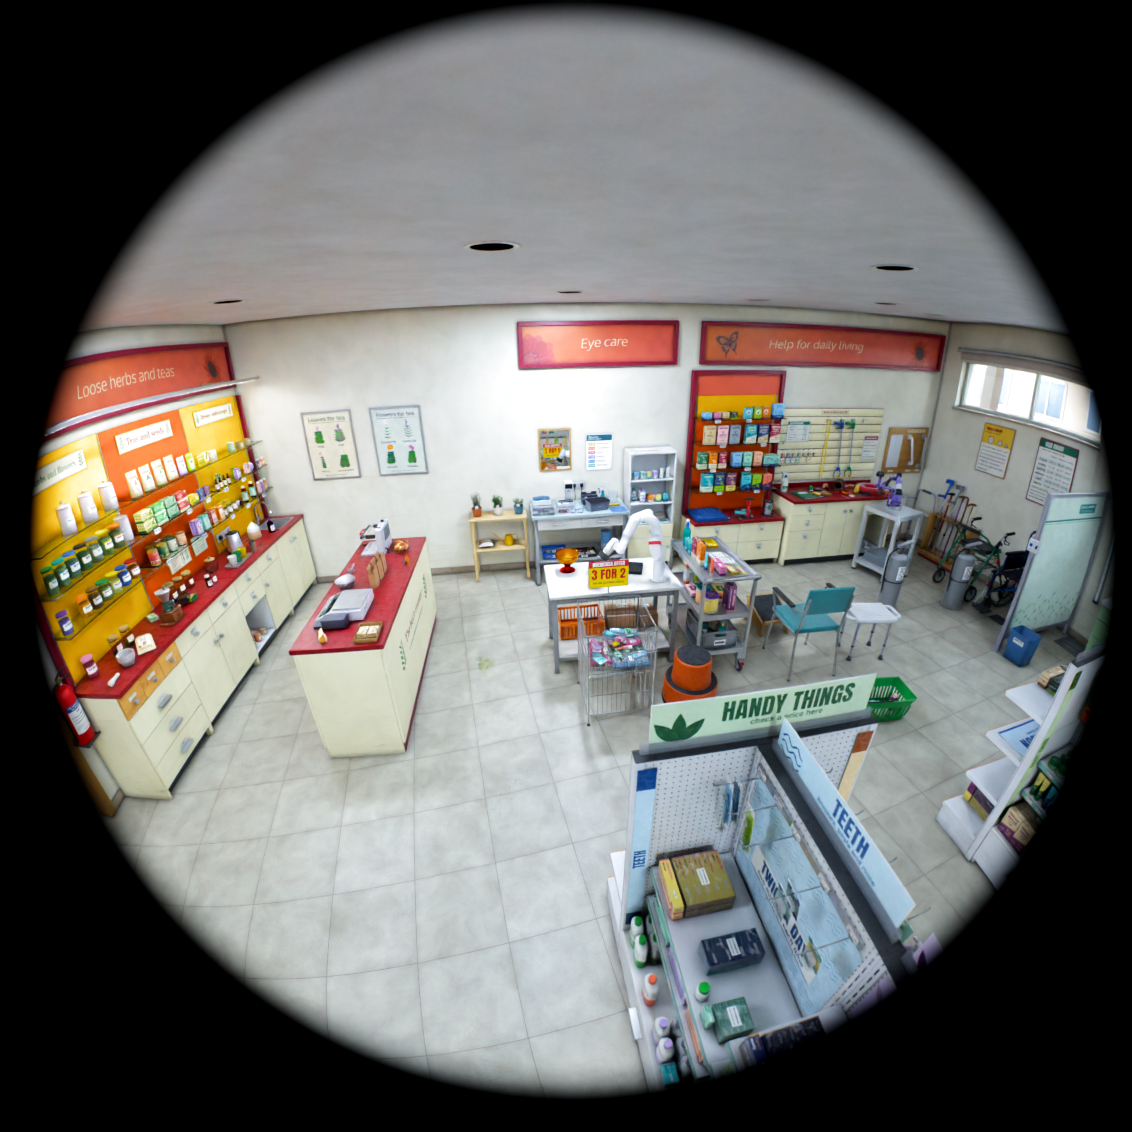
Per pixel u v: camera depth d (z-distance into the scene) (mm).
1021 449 4653
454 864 2497
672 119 773
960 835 2362
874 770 2970
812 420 5655
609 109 739
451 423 5135
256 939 2010
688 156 955
